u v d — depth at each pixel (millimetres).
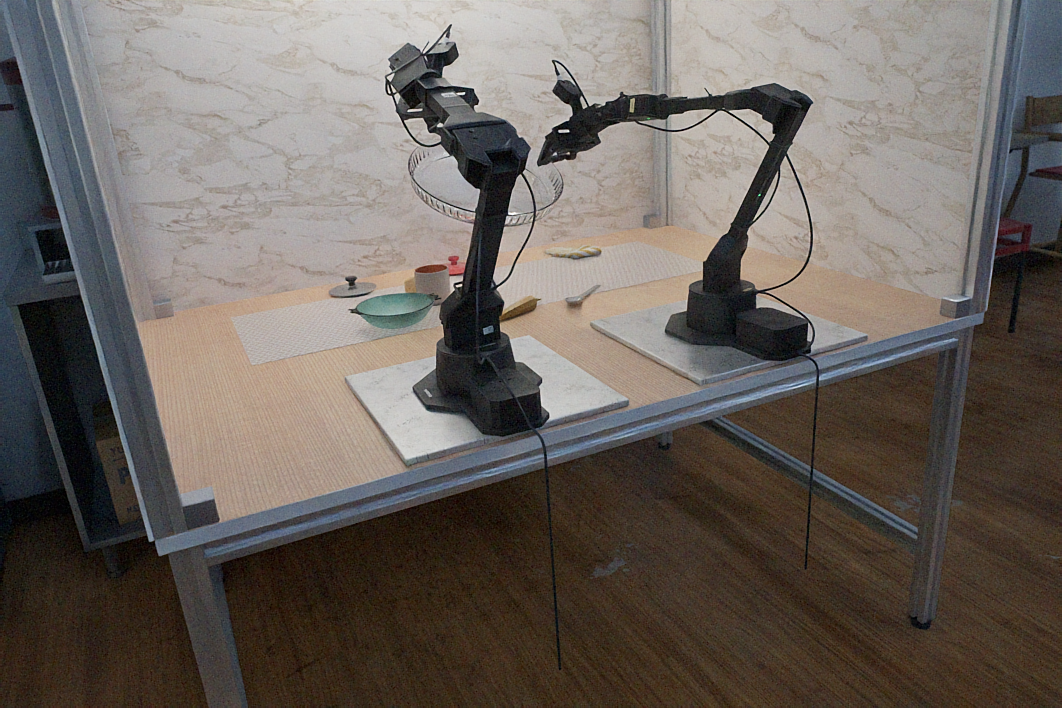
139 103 1826
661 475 2574
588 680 1776
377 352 1614
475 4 2074
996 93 1429
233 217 1981
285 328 1799
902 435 2706
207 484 1155
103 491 2446
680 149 2363
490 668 1832
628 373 1423
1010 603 1908
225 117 1908
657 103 1484
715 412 1378
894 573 2041
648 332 1575
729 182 2196
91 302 915
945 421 1661
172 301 1979
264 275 2053
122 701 1818
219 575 1862
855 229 1834
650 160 2427
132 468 988
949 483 1720
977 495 2341
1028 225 3304
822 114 1850
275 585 2180
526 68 2181
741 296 1491
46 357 2180
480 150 1096
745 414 2936
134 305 1906
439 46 1437
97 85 1748
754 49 2003
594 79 2274
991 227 1519
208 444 1277
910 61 1616
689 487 2495
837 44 1770
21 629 2082
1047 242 4215
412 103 1281
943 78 1559
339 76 1987
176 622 2064
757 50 1994
